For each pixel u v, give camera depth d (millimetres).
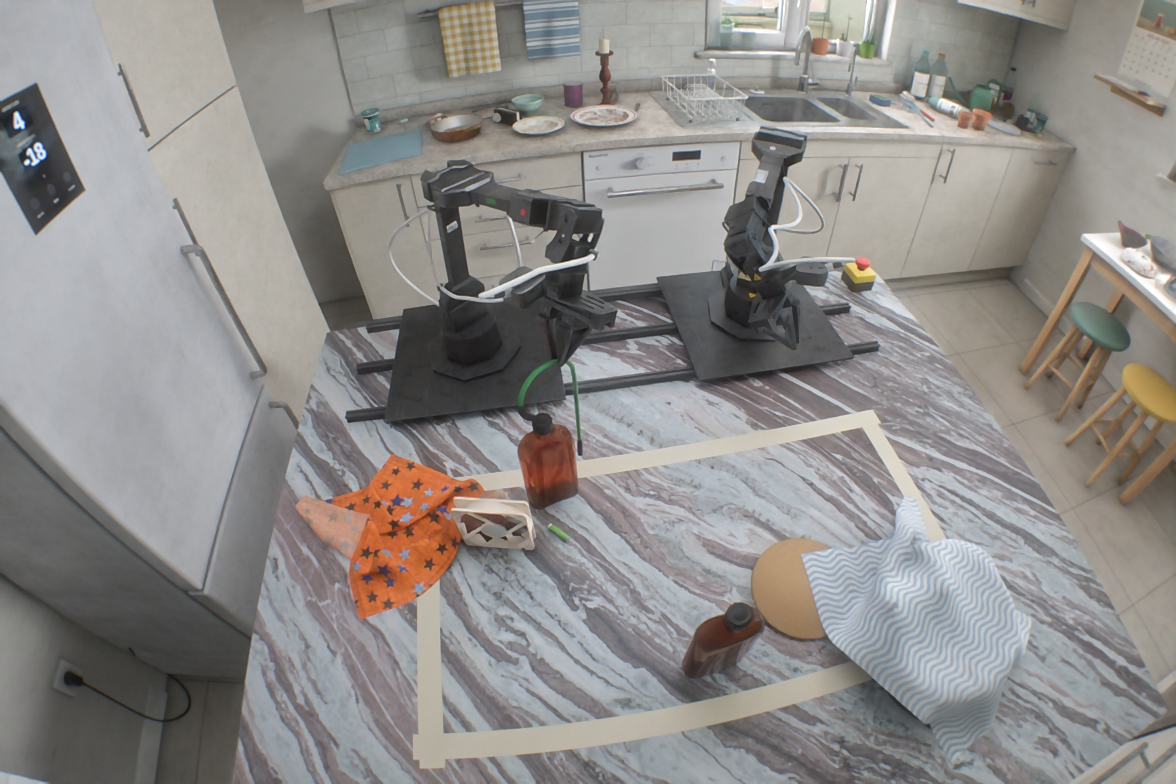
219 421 1025
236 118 1284
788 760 592
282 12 1694
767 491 923
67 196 599
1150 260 1356
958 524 827
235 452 1072
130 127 752
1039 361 2097
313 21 1751
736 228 816
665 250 2111
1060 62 1866
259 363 1171
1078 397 1910
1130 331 1807
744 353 1148
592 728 651
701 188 1871
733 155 1853
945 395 1055
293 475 990
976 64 2196
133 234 776
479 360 1150
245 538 1042
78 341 624
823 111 2010
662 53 2084
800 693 660
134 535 692
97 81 644
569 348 756
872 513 867
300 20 1735
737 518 888
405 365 1173
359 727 647
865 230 2178
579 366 1182
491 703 681
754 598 771
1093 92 1731
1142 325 1732
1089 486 1562
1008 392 1974
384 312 2101
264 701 663
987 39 2094
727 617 565
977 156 1961
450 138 1801
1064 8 1668
